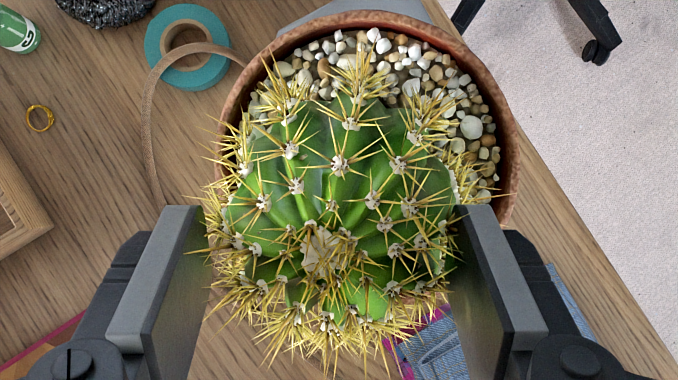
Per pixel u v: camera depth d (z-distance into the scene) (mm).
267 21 412
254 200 98
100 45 407
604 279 422
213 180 410
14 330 402
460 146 178
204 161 409
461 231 106
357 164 105
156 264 93
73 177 405
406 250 99
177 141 409
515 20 1184
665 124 1197
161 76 391
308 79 178
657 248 1194
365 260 101
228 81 411
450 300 116
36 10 405
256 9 412
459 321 108
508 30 1183
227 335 409
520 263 100
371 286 98
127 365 79
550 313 89
